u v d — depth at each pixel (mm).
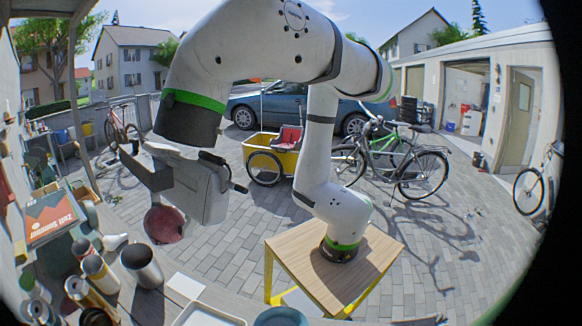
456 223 1080
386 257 474
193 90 239
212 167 237
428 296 554
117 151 3458
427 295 568
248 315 296
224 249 1401
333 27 201
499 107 1393
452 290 460
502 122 1313
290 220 1762
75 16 990
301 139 2517
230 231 1627
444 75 3890
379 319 578
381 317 587
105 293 255
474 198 1263
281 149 2225
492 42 1311
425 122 4867
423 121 4809
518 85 888
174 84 240
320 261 532
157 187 185
